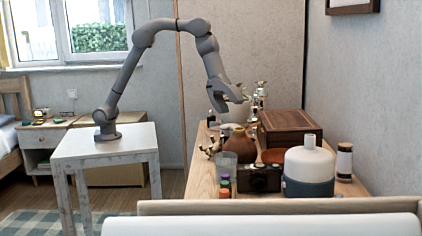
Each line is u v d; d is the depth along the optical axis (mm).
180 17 1582
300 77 1624
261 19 1563
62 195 1318
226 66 1630
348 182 956
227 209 660
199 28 1217
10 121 3177
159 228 621
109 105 1401
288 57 1602
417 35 683
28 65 3198
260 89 1503
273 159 1080
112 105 1404
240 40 1594
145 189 2887
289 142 1085
